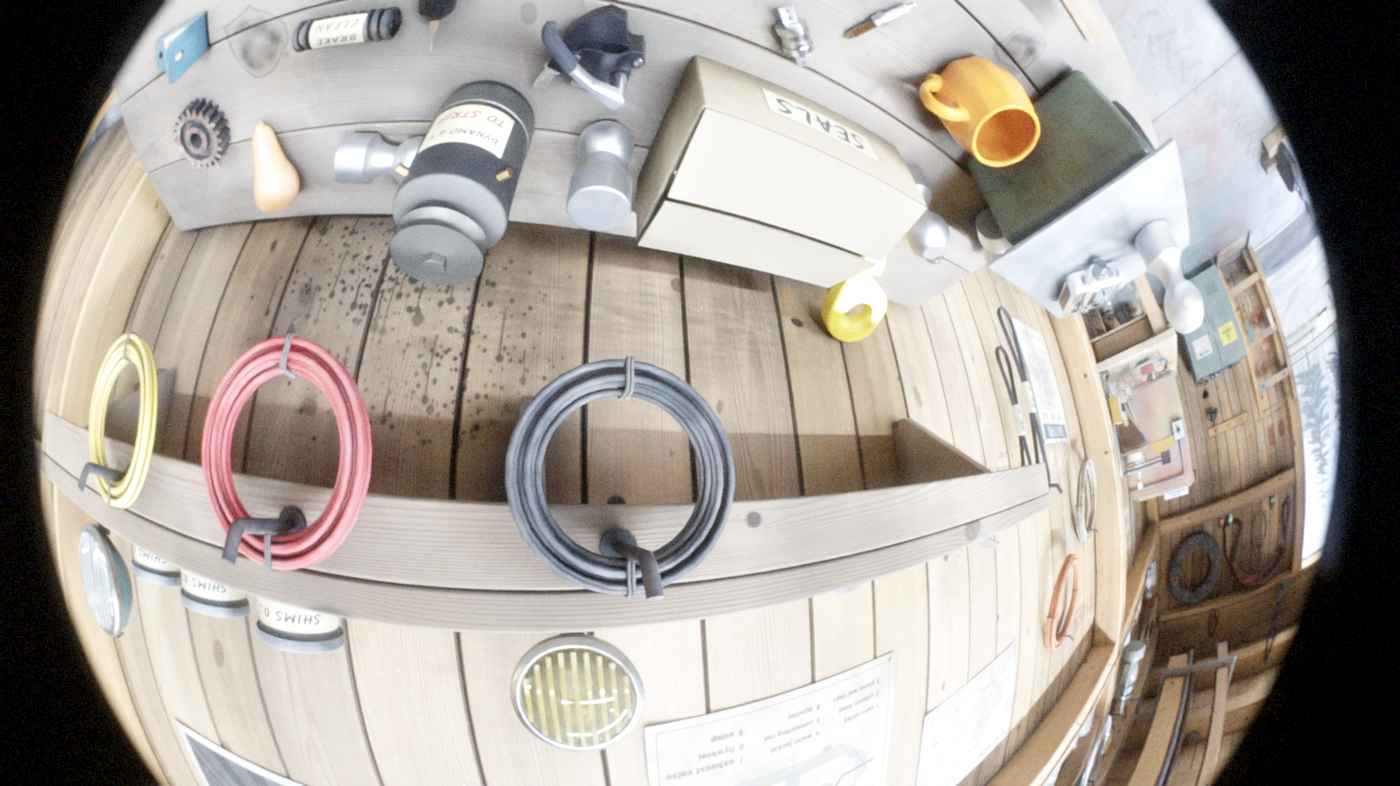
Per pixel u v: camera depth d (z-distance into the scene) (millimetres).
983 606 640
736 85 285
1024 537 770
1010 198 315
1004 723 577
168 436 213
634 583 192
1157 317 932
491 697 325
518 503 183
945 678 548
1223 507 1109
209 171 199
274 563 120
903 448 629
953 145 363
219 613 122
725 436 233
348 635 285
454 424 409
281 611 145
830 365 644
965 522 349
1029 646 683
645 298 549
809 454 573
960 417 765
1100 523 1034
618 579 195
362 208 391
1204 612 959
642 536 231
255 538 118
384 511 178
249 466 281
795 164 304
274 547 122
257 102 172
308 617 160
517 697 242
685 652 421
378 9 155
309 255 375
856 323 636
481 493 397
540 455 198
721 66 291
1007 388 842
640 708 265
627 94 326
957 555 642
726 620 453
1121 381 1456
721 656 436
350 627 288
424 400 400
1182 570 1481
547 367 469
